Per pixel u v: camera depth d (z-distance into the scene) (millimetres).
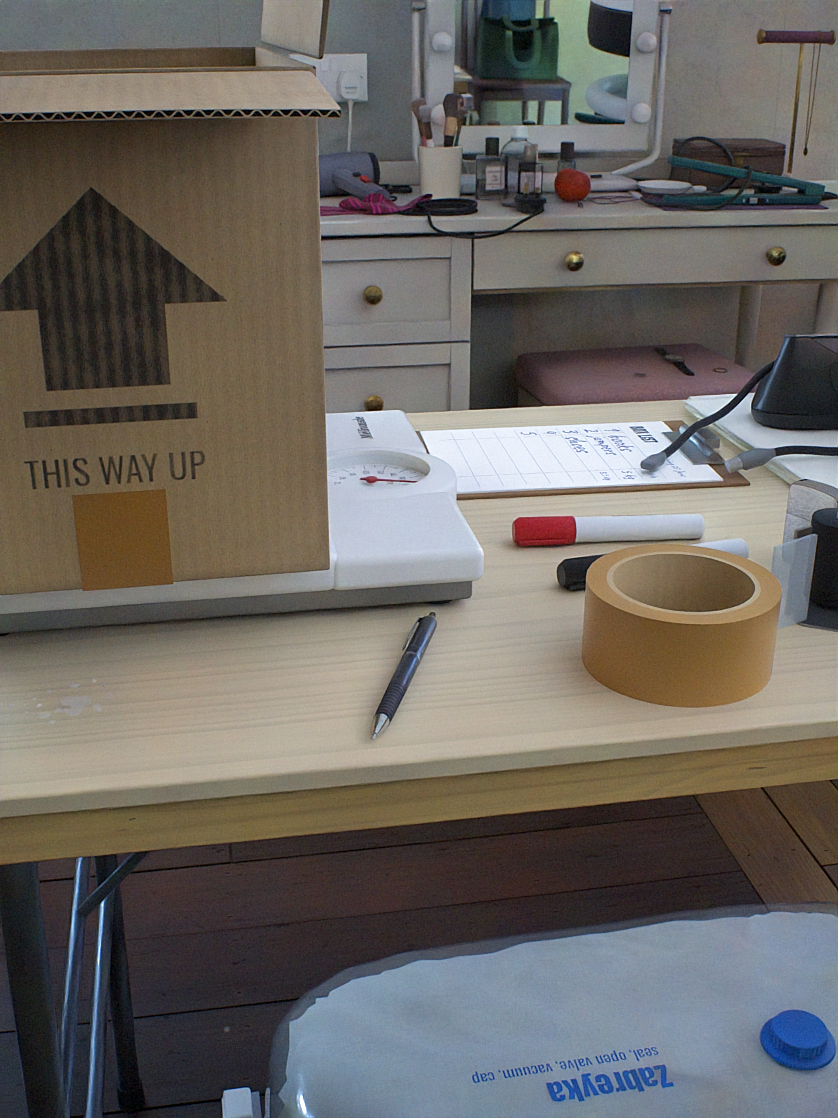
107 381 643
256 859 1753
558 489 948
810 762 671
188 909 1653
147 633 738
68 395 642
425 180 2254
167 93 530
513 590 793
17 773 603
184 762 613
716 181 2448
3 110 489
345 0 2372
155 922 1629
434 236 2130
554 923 1629
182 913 1646
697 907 1657
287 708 660
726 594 718
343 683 684
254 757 617
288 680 687
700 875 1718
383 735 636
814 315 2789
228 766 610
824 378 1032
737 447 1049
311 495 688
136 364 642
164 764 611
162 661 707
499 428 1079
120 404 648
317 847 1778
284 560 700
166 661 707
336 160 2304
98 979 1093
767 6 2509
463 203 2189
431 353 2205
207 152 609
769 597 671
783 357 1030
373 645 725
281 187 622
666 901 1669
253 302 641
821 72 2580
